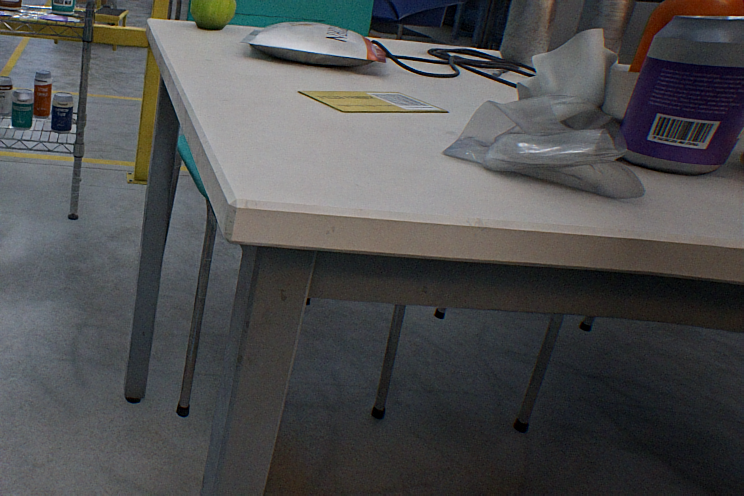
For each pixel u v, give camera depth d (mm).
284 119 600
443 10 2348
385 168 494
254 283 463
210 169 482
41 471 1162
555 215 433
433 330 1696
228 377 506
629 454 1322
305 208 413
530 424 1372
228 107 624
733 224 447
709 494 1271
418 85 804
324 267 469
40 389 1362
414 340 1646
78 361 1458
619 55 1503
